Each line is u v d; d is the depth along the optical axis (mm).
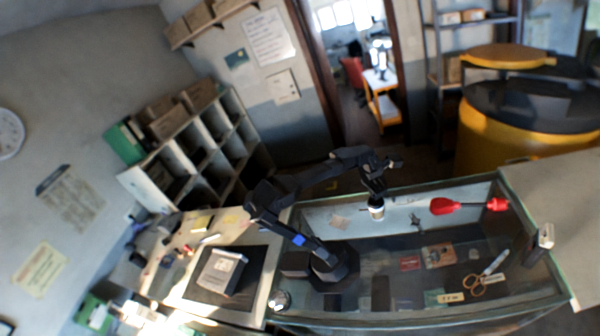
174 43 1820
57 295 747
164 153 1566
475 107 1004
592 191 448
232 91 2326
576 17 1044
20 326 502
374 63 2703
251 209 461
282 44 1943
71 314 785
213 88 2066
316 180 486
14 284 546
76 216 976
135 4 1430
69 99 984
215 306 724
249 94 2377
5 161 607
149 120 1438
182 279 890
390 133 2834
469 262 662
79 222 988
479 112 1001
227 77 2263
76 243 943
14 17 516
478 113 1006
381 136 2791
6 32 539
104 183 1203
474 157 1145
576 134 606
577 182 503
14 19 526
